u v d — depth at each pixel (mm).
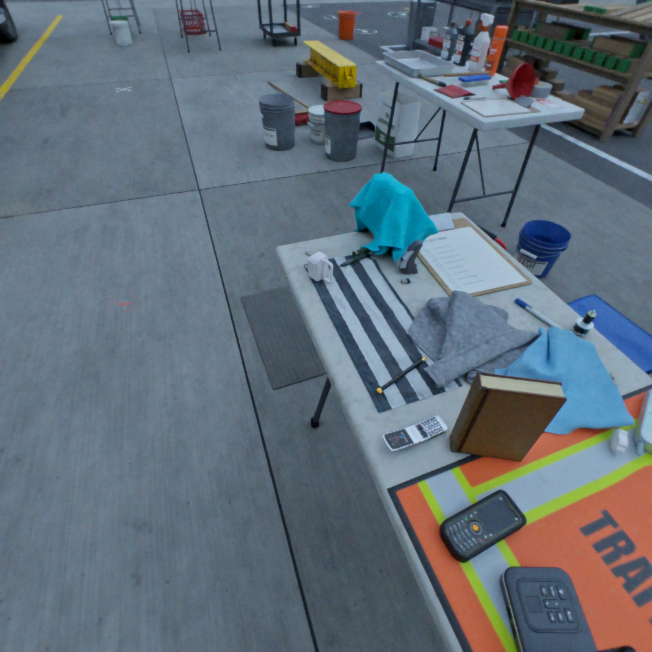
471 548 512
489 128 1763
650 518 561
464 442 604
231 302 1954
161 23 7454
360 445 652
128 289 2011
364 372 740
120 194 2716
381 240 920
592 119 3620
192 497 1285
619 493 586
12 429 1447
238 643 1025
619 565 519
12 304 1919
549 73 4185
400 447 614
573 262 2236
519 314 861
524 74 1953
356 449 1412
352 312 855
